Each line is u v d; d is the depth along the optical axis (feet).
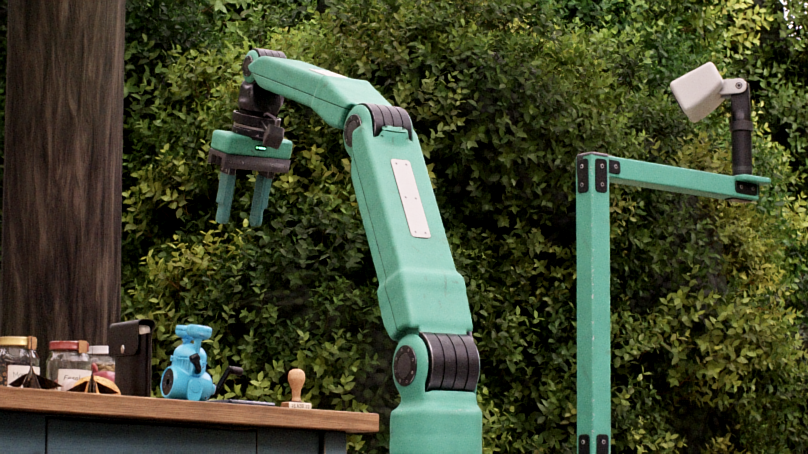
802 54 62.269
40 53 22.457
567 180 23.875
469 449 7.984
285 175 24.140
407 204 8.396
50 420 8.816
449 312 8.186
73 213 22.335
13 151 22.609
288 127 24.646
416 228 8.344
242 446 9.696
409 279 8.151
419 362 8.008
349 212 22.865
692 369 24.866
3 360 10.455
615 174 8.669
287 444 9.935
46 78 22.402
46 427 8.806
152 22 27.706
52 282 22.259
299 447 9.998
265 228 22.968
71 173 22.357
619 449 24.163
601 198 8.593
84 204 22.380
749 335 25.208
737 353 25.869
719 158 25.968
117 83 22.954
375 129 8.540
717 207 26.217
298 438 9.998
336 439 10.157
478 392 22.998
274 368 22.117
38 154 22.395
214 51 26.220
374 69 24.701
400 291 8.147
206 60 25.889
